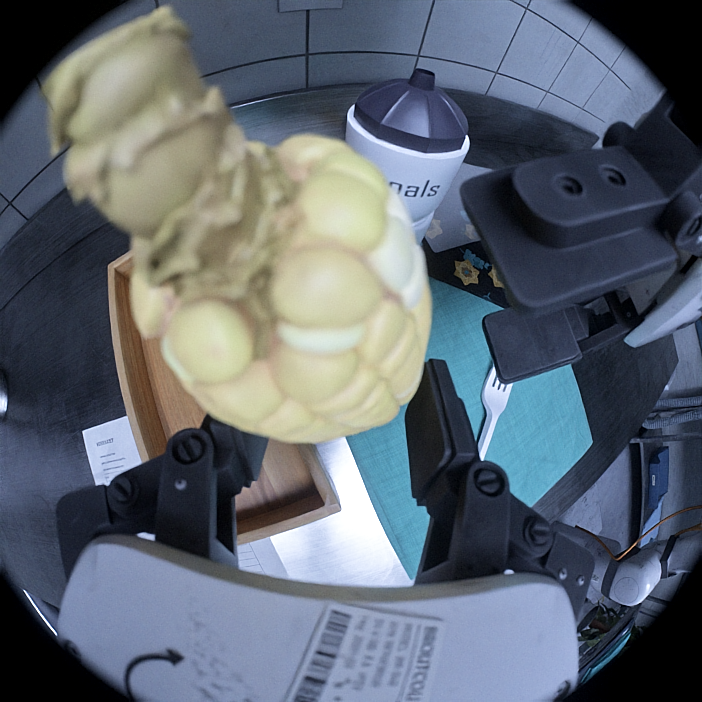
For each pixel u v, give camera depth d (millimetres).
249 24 130
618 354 309
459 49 200
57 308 255
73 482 207
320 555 226
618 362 305
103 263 275
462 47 196
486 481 57
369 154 104
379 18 153
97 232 285
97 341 253
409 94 81
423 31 173
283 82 227
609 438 276
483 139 387
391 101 84
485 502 51
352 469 249
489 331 110
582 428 274
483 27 152
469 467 65
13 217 151
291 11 127
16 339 233
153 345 248
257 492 227
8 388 213
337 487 244
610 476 1158
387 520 237
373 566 226
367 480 246
